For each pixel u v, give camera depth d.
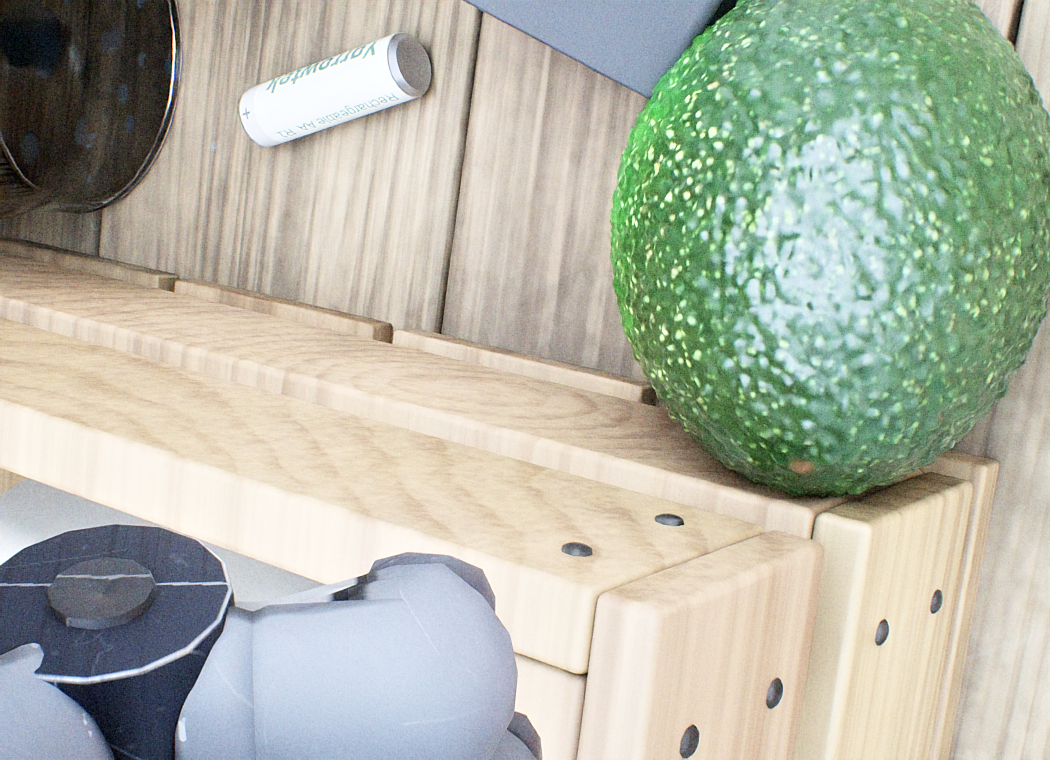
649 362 0.238
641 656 0.178
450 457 0.238
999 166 0.221
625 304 0.242
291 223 0.379
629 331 0.245
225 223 0.392
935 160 0.217
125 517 0.338
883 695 0.246
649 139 0.239
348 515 0.202
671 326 0.228
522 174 0.338
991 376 0.226
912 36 0.228
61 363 0.274
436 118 0.351
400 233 0.360
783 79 0.224
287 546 0.208
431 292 0.356
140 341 0.312
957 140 0.219
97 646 0.082
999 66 0.232
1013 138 0.226
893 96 0.220
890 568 0.237
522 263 0.341
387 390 0.283
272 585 0.314
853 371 0.216
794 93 0.222
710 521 0.218
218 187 0.392
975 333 0.220
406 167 0.357
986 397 0.229
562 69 0.330
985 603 0.288
